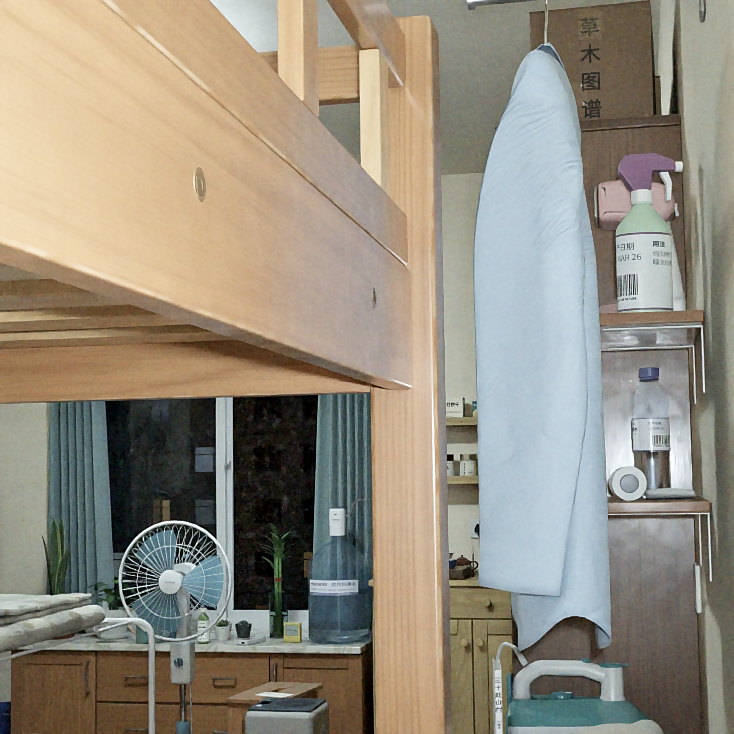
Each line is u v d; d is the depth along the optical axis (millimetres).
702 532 2213
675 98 2845
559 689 2546
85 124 550
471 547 5864
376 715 1313
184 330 1298
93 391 1418
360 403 5946
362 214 1118
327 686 5476
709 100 1646
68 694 5708
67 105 533
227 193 740
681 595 2512
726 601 1622
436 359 1329
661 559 2525
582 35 2700
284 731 4267
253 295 784
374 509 1329
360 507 5885
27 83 498
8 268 882
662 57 3800
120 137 587
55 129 521
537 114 1473
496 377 1465
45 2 516
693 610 2505
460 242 5980
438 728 1298
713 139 1591
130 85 601
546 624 1444
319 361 986
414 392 1328
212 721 5561
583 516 1427
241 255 763
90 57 557
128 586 5929
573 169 1443
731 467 1457
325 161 989
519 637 1532
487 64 4404
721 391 1590
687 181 2368
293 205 883
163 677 5620
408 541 1318
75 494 6202
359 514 5871
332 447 5923
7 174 480
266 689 4933
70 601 2855
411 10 3882
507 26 4033
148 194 619
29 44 501
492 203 1487
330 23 3982
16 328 1228
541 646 2559
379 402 1335
